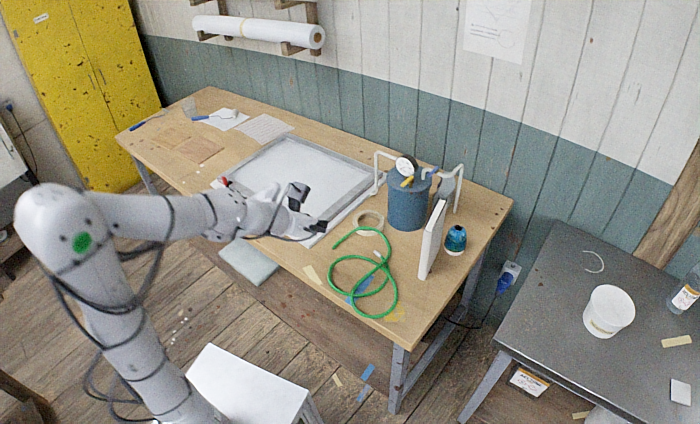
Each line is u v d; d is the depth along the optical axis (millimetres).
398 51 1325
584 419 1345
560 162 1158
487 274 1726
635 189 1012
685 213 921
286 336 1971
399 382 1313
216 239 649
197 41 2168
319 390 1741
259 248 1295
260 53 1852
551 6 880
